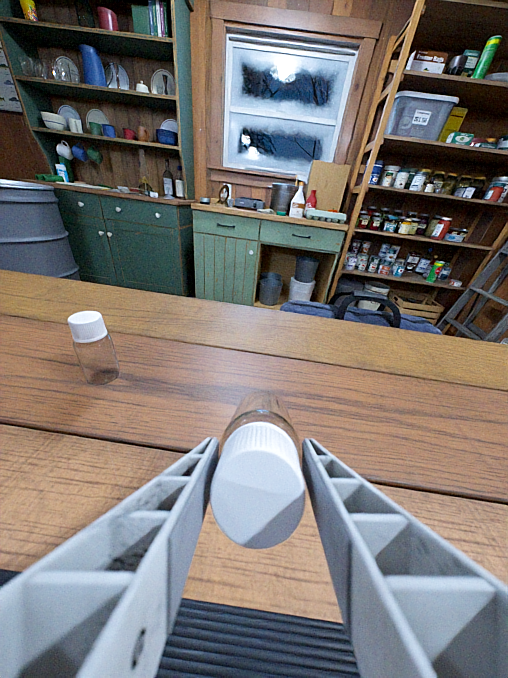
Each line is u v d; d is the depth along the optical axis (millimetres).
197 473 70
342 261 1924
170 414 257
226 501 70
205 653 126
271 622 138
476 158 1660
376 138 1504
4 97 1885
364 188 1647
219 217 1735
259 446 73
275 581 154
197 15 1566
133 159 2019
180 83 1575
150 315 440
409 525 51
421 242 2165
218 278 1988
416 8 1216
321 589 154
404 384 354
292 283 2166
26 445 210
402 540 51
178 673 120
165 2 1412
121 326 396
